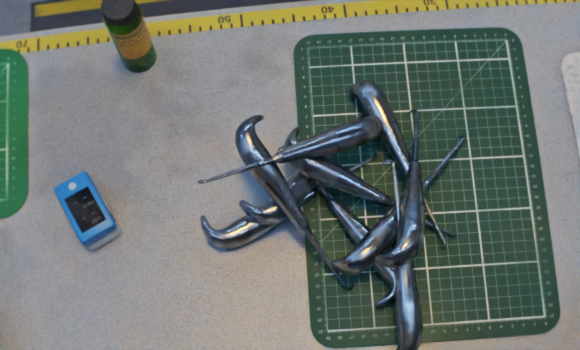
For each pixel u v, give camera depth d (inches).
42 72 30.51
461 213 29.04
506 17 31.03
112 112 30.10
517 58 30.48
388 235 27.15
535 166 29.46
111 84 30.37
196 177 29.49
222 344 28.08
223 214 29.17
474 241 28.80
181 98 30.22
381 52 30.52
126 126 29.97
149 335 28.15
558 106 30.15
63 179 29.49
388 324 28.12
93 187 28.05
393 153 28.49
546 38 30.82
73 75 30.47
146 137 29.86
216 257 28.80
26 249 28.88
